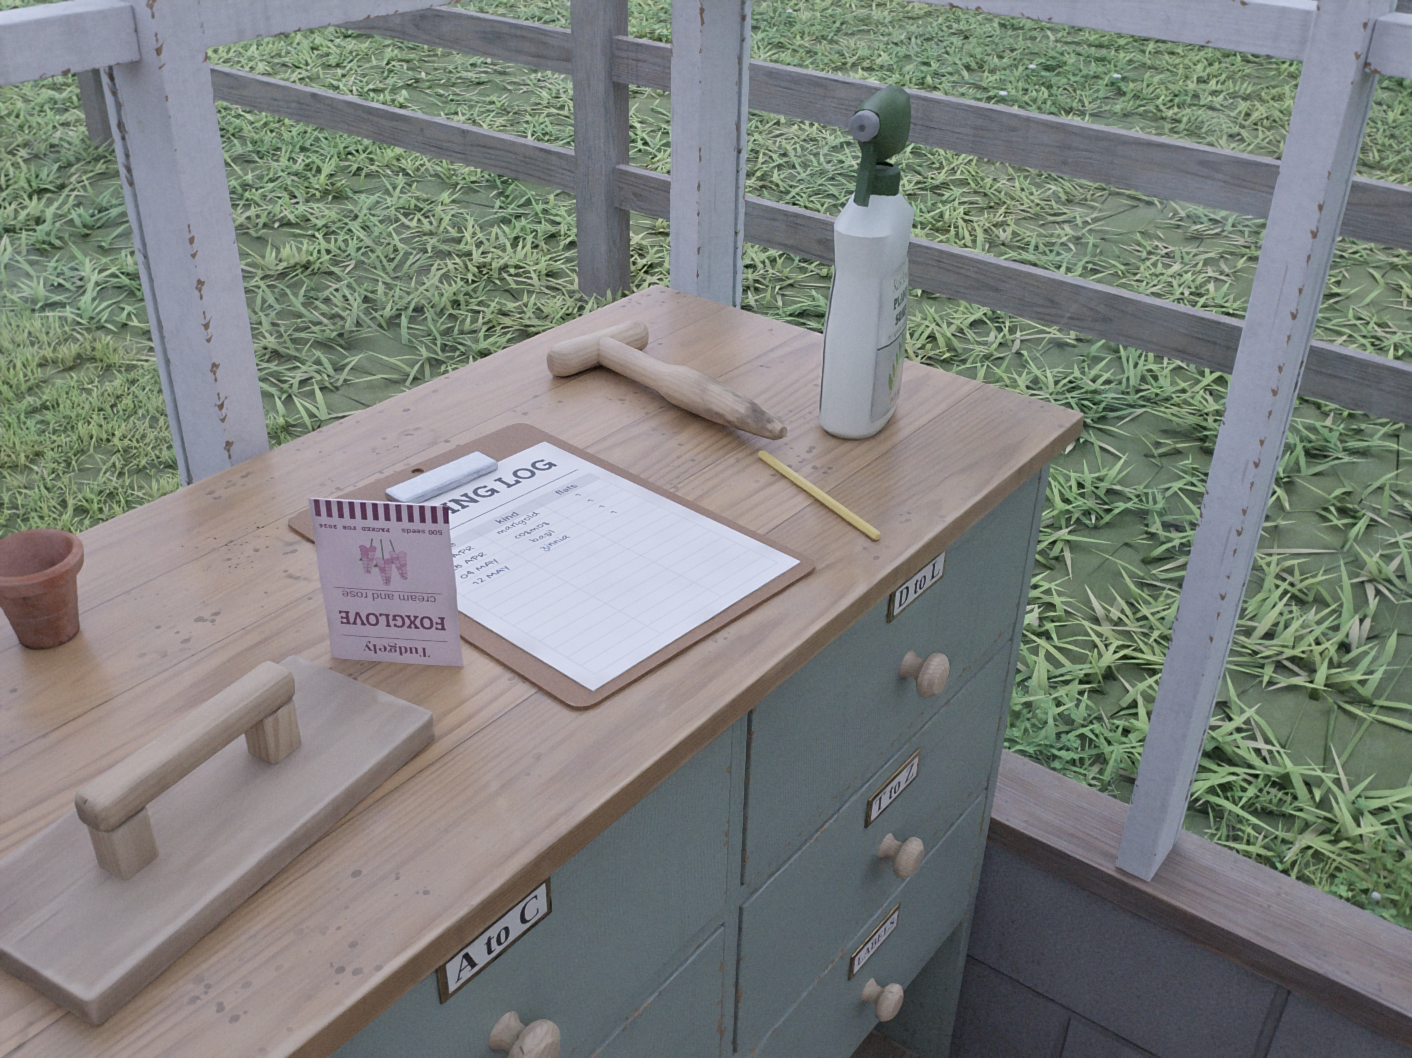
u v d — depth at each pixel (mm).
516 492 1016
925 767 1191
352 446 1084
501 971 742
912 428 1133
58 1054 586
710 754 856
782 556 947
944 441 1114
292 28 1006
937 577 1058
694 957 938
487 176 4855
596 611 884
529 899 736
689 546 955
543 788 743
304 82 5975
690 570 929
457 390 1177
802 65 6578
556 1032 755
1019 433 1130
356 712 767
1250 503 1156
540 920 753
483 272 4023
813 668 936
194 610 881
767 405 1165
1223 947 1337
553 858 713
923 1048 1596
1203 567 1198
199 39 925
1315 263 1057
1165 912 1365
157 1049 590
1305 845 2025
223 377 1035
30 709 790
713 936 954
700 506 1007
